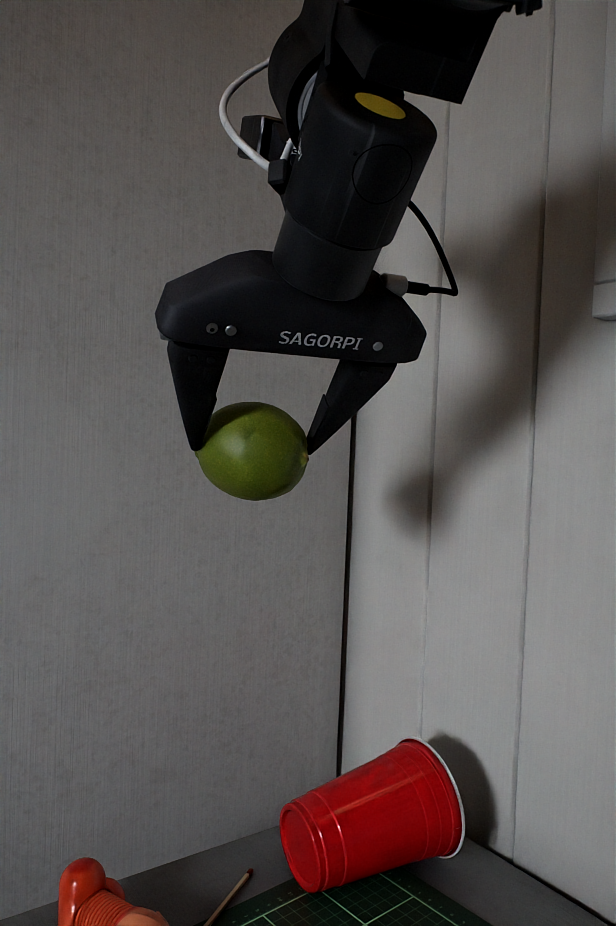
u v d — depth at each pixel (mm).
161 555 627
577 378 544
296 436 433
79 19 565
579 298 544
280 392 693
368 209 309
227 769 677
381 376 416
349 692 758
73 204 569
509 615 592
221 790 674
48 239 559
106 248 586
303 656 724
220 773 673
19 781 565
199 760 659
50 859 582
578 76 548
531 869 570
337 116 289
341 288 342
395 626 702
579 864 536
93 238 579
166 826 642
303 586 720
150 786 631
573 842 540
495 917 505
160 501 624
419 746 573
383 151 291
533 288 578
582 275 543
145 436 613
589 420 536
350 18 290
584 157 543
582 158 544
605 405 525
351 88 309
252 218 666
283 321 360
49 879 582
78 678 589
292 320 361
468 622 628
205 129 633
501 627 599
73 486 579
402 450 699
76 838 594
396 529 704
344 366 412
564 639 550
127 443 604
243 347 366
